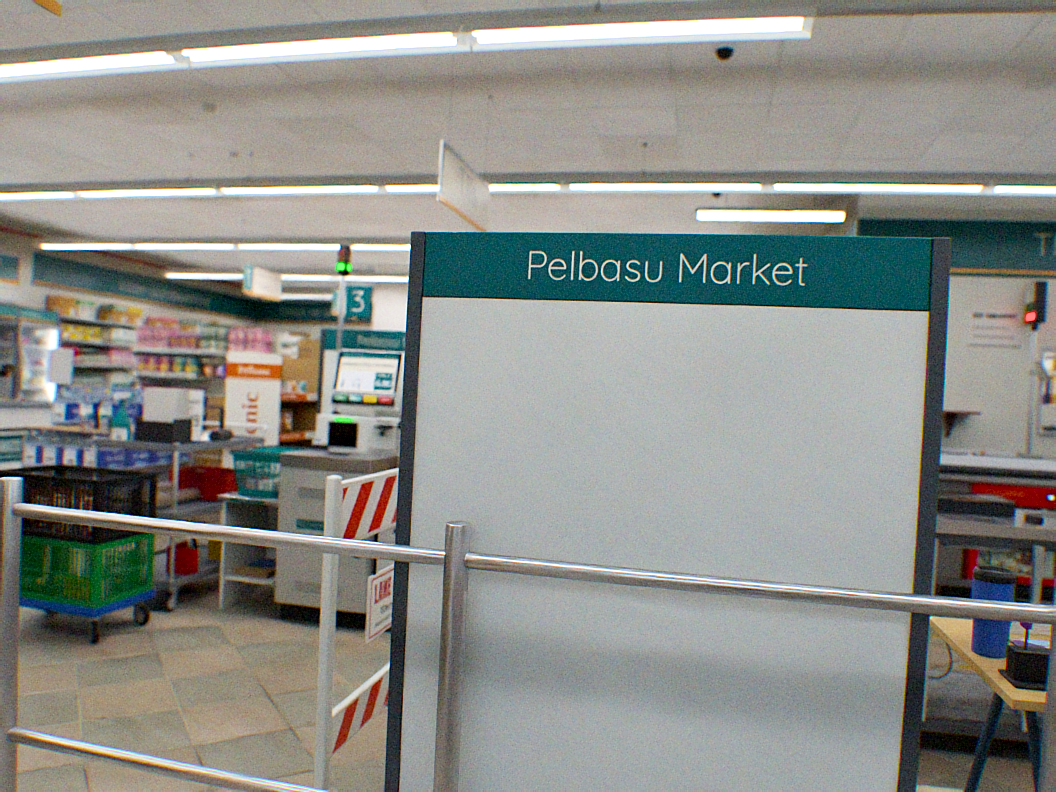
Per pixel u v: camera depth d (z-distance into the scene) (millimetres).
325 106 5500
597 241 1486
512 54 4491
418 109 5482
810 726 1398
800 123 5335
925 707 2757
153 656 3389
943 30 3866
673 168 6586
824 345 1397
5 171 7673
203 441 4322
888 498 1372
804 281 1403
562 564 1423
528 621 1514
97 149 6791
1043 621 1244
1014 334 6470
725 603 1433
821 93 4790
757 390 1422
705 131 5619
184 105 5585
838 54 4232
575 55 4460
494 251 1530
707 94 4927
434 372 1558
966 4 3074
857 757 1380
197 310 14979
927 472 1352
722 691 1433
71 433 6054
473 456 1540
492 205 8285
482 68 4714
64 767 2374
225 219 9685
